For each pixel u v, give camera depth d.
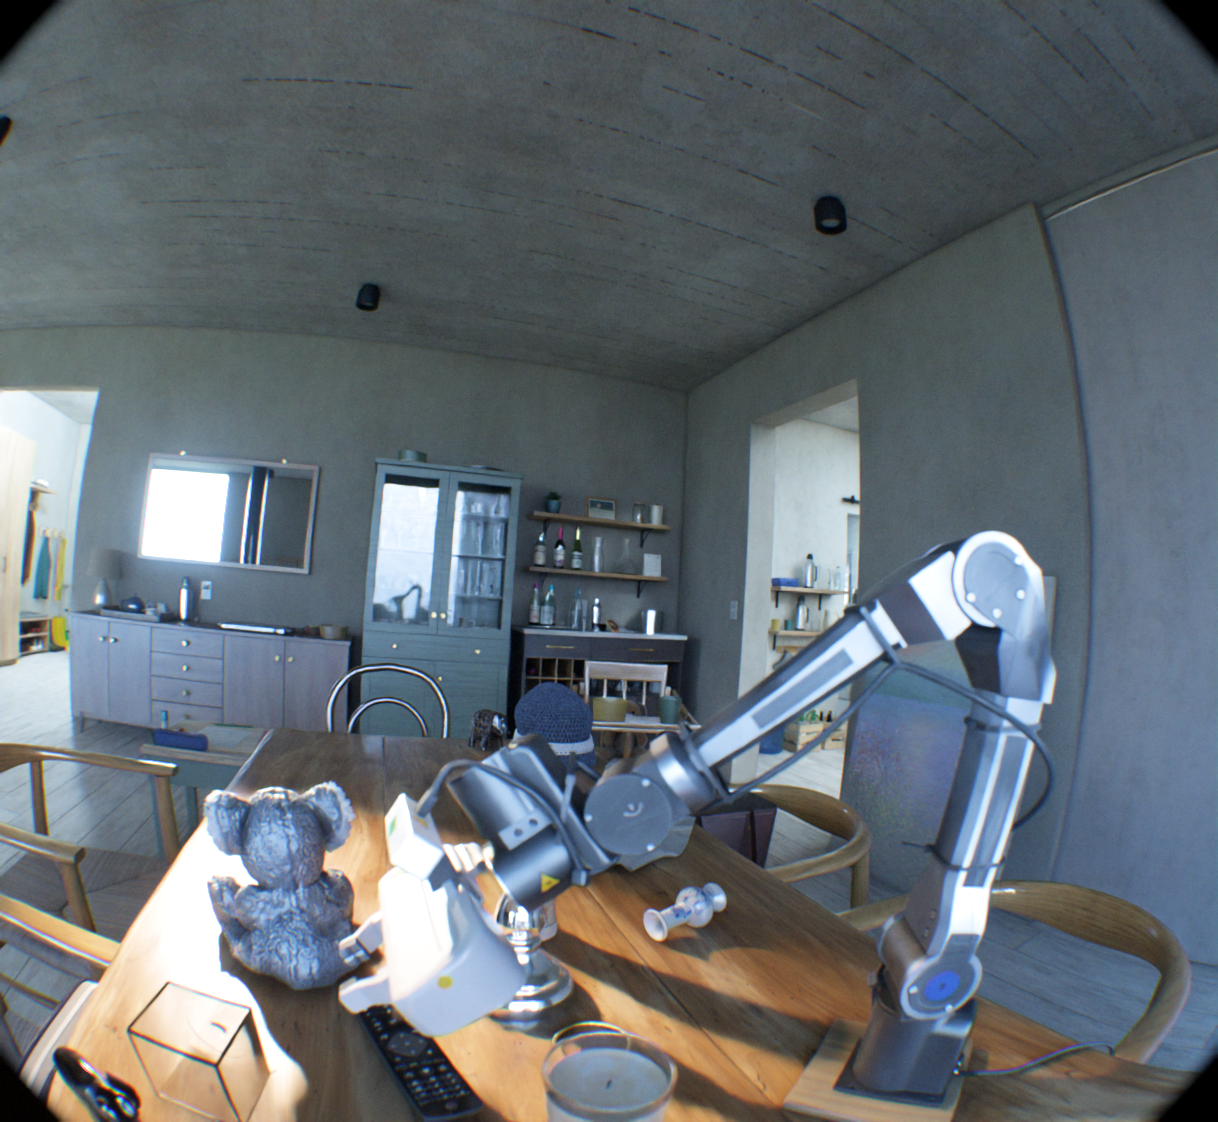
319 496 3.898
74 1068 0.139
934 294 2.457
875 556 2.818
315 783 1.041
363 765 1.210
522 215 2.556
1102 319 1.674
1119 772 1.524
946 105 1.489
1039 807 0.309
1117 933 0.558
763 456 4.008
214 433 3.635
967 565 0.333
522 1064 0.383
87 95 1.159
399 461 3.718
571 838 0.380
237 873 0.624
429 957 0.298
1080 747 1.707
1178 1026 0.673
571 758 0.415
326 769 1.139
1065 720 1.738
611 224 2.614
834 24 1.265
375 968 0.496
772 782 3.870
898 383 2.708
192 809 1.843
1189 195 1.140
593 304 3.474
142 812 2.096
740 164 2.081
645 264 2.969
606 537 4.609
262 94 1.550
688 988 0.517
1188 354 1.325
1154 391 1.488
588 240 2.766
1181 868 1.159
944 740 2.152
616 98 1.758
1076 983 1.167
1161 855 1.259
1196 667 1.299
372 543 3.659
